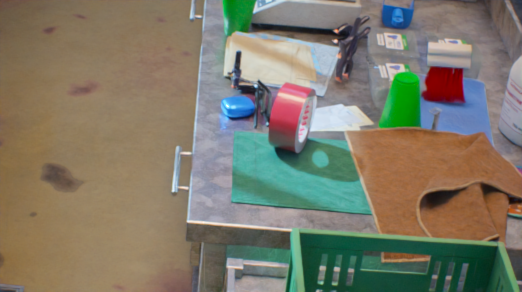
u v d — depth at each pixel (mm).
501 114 2319
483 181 2048
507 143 2285
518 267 1985
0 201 3472
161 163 3767
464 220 1989
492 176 2132
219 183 2040
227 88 2354
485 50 2663
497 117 2378
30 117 3929
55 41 4454
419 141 2239
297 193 2036
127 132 3914
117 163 3736
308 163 2128
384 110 2272
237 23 2542
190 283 3233
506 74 2563
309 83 2400
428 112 2355
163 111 4067
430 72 2385
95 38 4514
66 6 4747
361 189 2071
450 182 2062
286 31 2627
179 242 3397
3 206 3451
